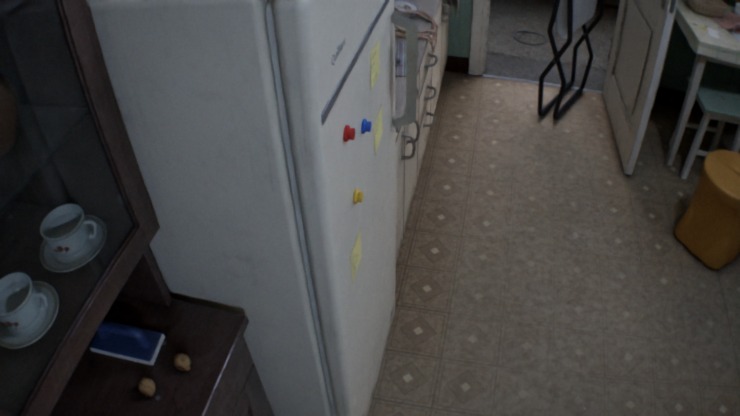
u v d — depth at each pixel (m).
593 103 3.011
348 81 0.855
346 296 1.054
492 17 3.925
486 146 2.726
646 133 2.784
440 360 1.849
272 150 0.780
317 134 0.748
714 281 1.995
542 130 2.817
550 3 4.168
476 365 1.824
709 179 1.905
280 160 0.794
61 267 0.807
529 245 2.221
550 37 2.583
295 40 0.649
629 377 1.724
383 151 1.242
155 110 0.781
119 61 0.731
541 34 3.705
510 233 2.278
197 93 0.741
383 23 1.059
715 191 1.878
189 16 0.656
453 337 1.916
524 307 1.992
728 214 1.874
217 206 0.892
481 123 2.876
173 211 0.932
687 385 1.662
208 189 0.870
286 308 1.045
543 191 2.462
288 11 0.624
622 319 1.910
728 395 1.599
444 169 2.605
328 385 1.250
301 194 0.829
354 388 1.284
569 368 1.781
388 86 1.200
